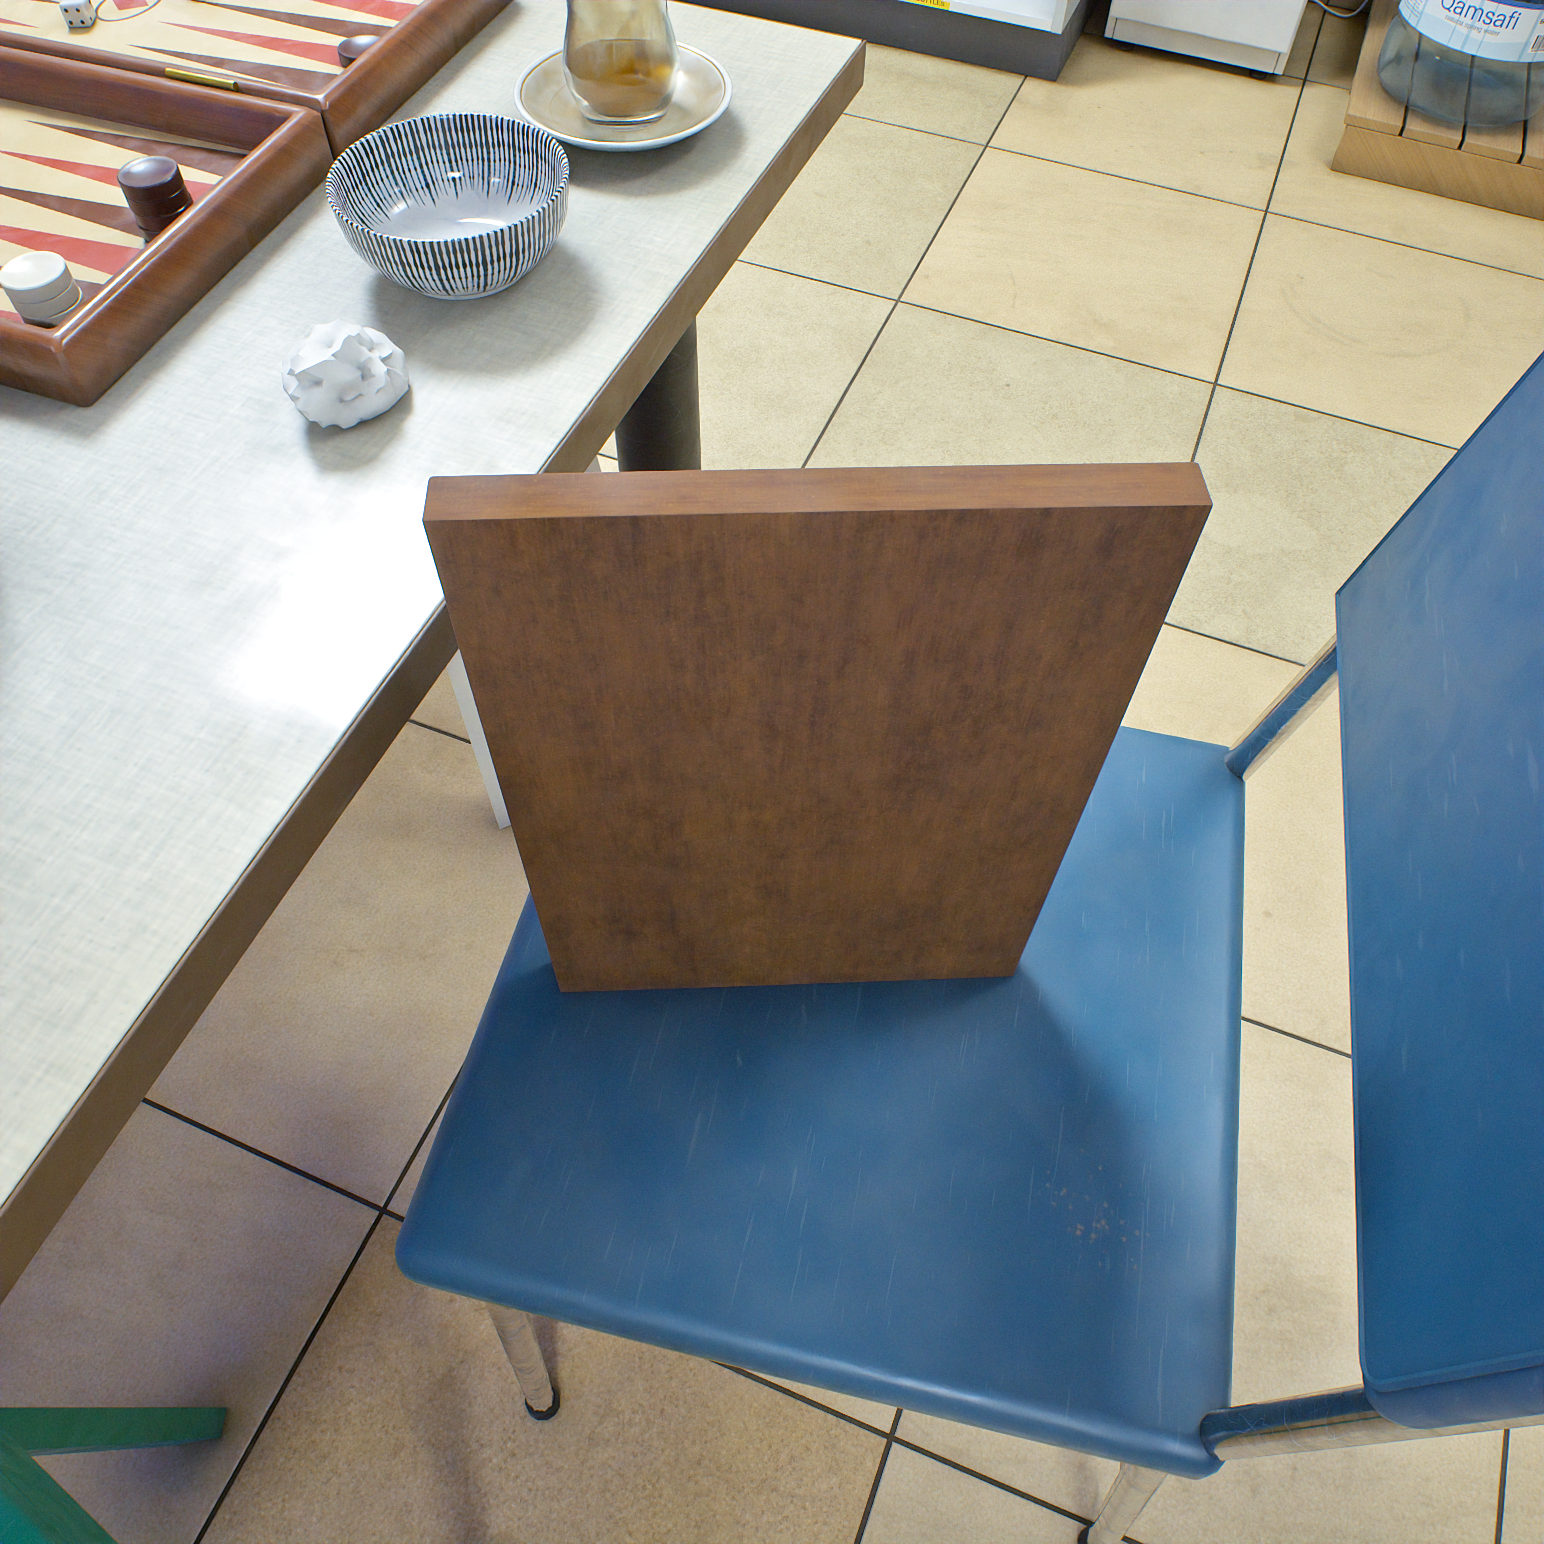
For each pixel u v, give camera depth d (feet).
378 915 3.955
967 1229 1.914
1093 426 5.328
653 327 1.802
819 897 1.877
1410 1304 1.317
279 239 1.904
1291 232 6.193
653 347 1.826
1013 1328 1.834
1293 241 6.149
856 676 1.433
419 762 4.290
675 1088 2.034
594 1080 2.040
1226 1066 2.072
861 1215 1.924
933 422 5.323
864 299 5.806
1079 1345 1.822
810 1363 1.813
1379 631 1.838
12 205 1.905
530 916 2.211
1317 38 7.389
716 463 5.156
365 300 1.819
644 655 1.384
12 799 1.322
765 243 6.047
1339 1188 3.513
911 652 1.402
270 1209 3.433
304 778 1.343
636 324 1.795
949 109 6.800
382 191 1.861
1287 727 2.259
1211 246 6.106
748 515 1.215
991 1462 3.112
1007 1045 2.085
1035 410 5.379
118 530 1.548
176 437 1.646
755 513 1.214
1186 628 4.693
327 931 3.920
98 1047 1.167
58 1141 1.122
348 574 1.511
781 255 5.993
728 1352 1.830
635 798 1.626
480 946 3.900
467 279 1.725
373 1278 3.337
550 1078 2.040
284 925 3.929
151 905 1.253
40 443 1.637
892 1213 1.927
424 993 3.808
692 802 1.641
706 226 1.937
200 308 1.804
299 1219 3.420
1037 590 1.324
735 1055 2.068
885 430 5.289
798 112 2.136
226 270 1.844
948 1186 1.951
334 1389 3.181
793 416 5.330
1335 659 2.102
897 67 7.055
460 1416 3.152
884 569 1.287
